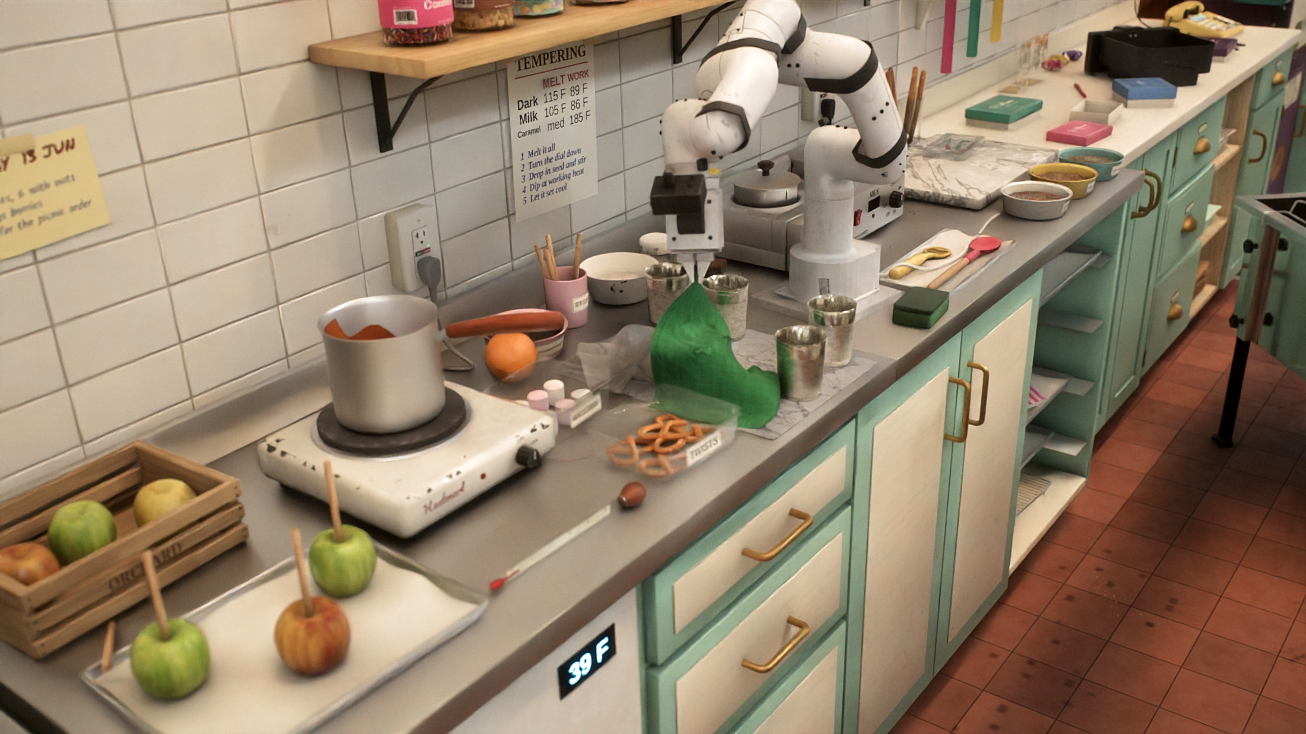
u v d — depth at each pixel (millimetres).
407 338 1466
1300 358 3046
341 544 1315
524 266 2063
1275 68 3973
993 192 2512
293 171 1665
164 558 1357
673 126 1658
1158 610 2738
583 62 2082
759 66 1641
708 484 1539
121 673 1225
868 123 1788
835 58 1729
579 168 2139
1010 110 3061
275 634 1203
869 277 2034
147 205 1505
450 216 1922
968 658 2610
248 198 1621
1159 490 3198
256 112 1597
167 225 1534
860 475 1878
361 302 1571
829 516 1851
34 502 1412
